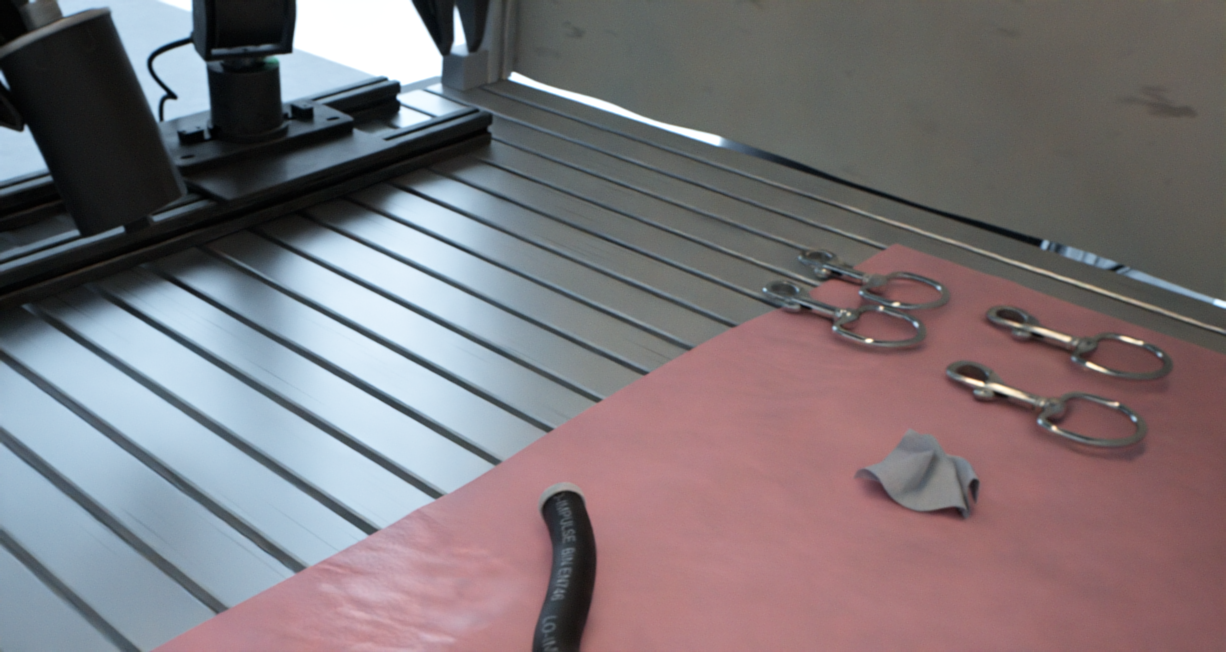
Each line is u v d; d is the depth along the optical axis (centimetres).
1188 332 85.5
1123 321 86.5
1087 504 68.7
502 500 68.0
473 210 100.4
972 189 99.6
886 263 93.5
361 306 86.5
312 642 58.5
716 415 75.5
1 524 65.7
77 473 69.6
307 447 72.1
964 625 60.3
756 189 105.1
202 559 63.6
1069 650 59.0
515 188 104.3
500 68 127.3
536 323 85.8
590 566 60.0
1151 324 86.4
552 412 75.7
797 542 65.4
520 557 63.9
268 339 82.4
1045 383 79.3
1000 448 73.1
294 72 372.4
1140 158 90.1
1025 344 83.5
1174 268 91.1
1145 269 92.9
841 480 70.2
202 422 75.5
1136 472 71.3
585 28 119.9
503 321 85.1
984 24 92.8
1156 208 90.6
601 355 82.6
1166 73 86.4
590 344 82.9
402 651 58.0
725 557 64.3
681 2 110.3
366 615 60.2
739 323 85.5
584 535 61.5
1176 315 87.7
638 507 67.5
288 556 64.4
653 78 116.1
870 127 103.3
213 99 97.6
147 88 358.0
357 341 82.4
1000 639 59.5
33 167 307.6
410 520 66.3
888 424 75.1
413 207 100.7
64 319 84.2
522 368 79.9
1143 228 91.9
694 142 114.0
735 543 65.3
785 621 60.3
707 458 71.5
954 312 86.7
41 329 83.0
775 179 107.0
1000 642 59.3
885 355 81.4
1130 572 63.8
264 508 67.2
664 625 59.9
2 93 68.5
